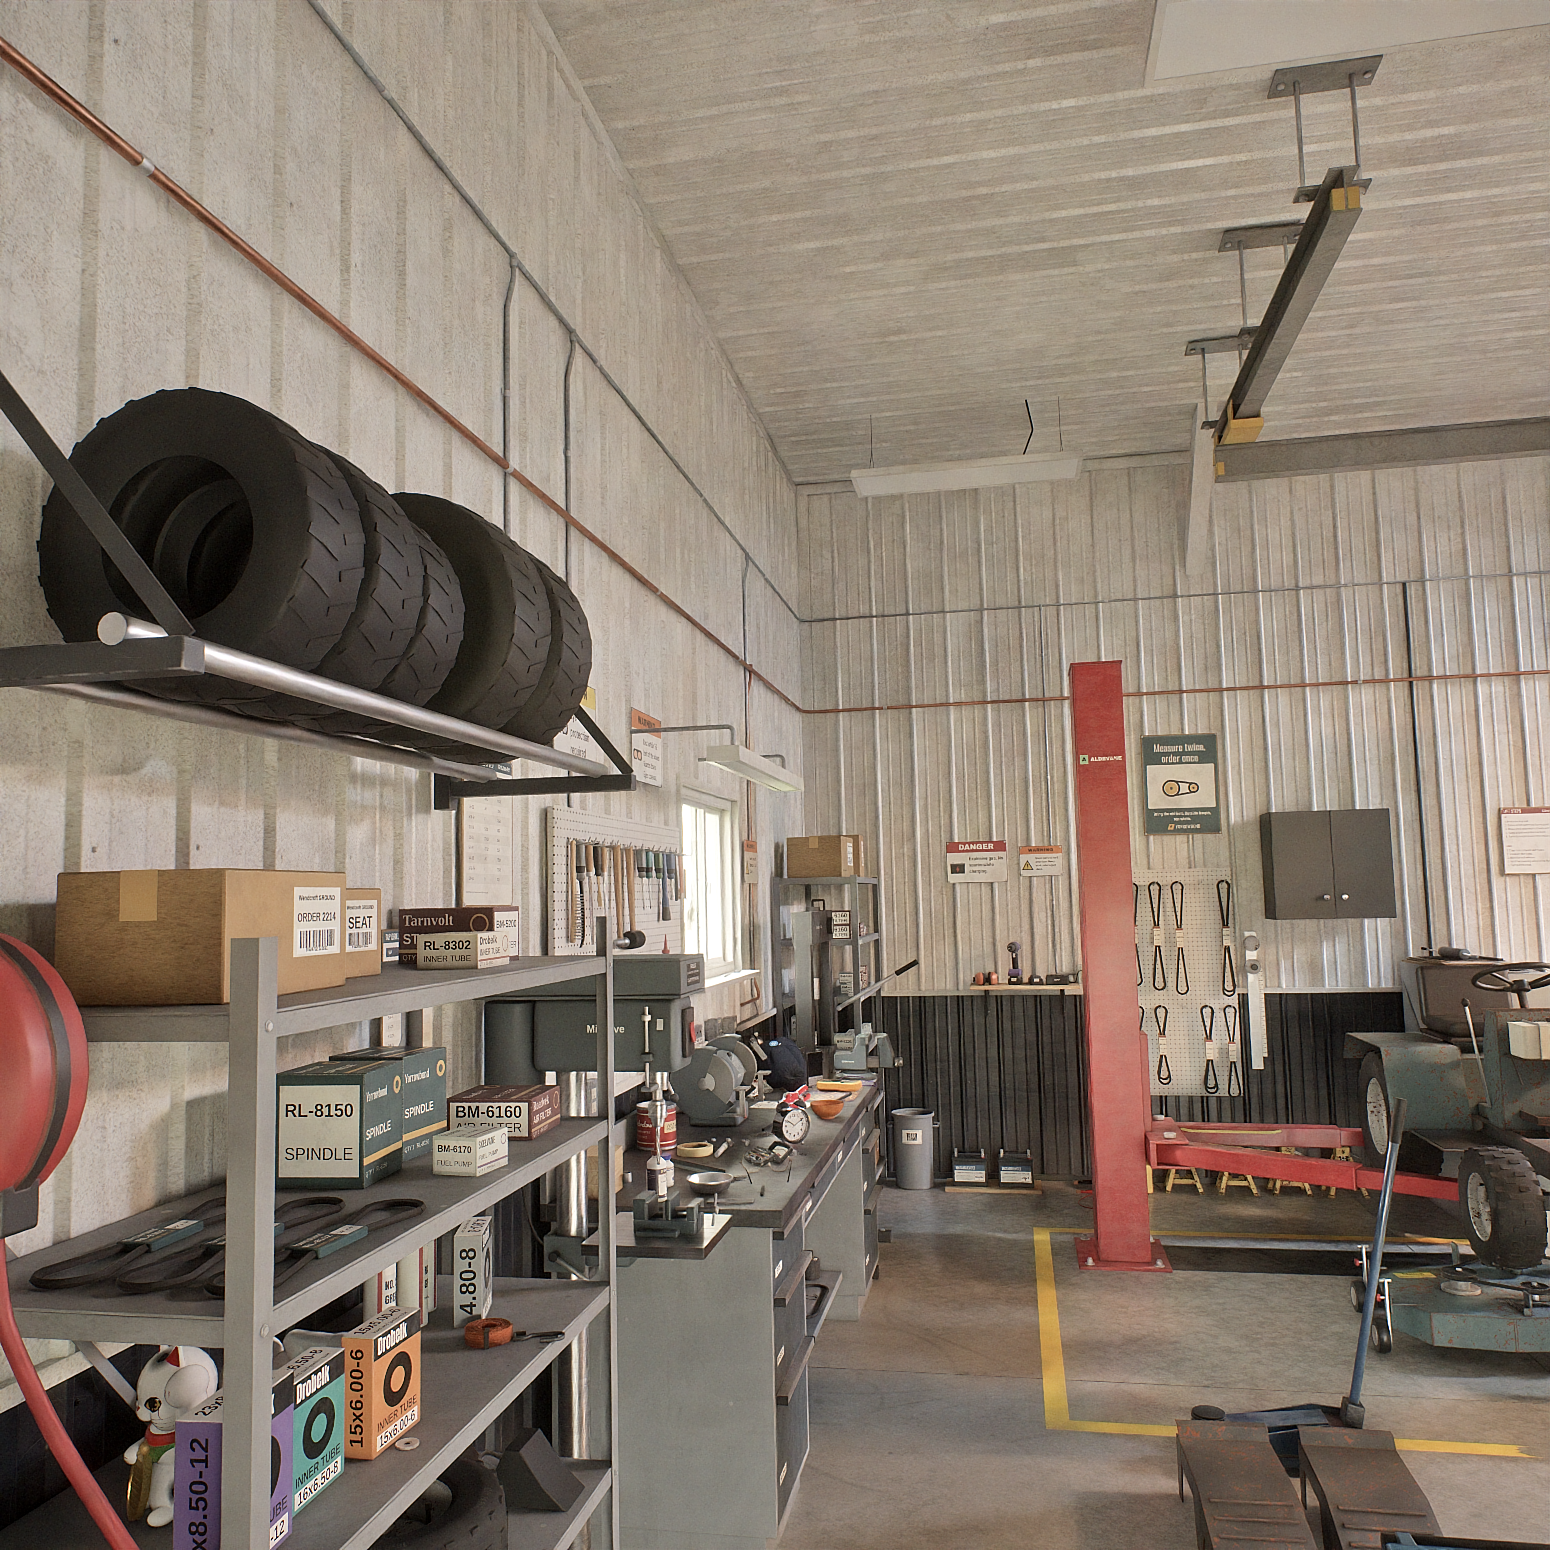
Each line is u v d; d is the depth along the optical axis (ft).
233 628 4.849
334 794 7.754
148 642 3.996
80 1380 5.491
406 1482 5.264
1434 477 23.380
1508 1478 11.429
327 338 7.894
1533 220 16.021
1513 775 22.663
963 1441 12.464
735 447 20.103
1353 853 22.113
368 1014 5.097
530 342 11.373
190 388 5.016
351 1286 4.885
